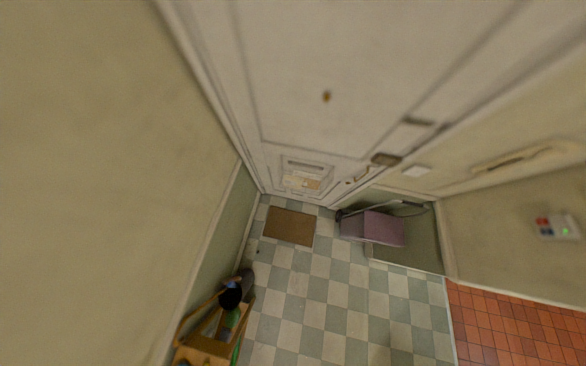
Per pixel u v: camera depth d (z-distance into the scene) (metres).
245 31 0.369
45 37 0.211
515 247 0.577
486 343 1.340
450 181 0.747
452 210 0.848
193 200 0.644
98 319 0.365
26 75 0.204
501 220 0.635
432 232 0.940
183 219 0.606
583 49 0.246
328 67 0.405
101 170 0.315
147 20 0.335
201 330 0.871
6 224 0.213
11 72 0.192
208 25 0.365
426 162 0.657
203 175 0.676
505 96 0.345
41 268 0.256
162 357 0.623
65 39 0.230
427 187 0.855
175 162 0.507
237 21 0.354
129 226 0.399
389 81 0.402
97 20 0.259
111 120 0.314
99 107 0.290
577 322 1.405
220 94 0.564
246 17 0.343
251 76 0.480
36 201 0.238
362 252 1.643
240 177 1.129
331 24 0.322
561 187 0.496
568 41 0.251
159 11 0.354
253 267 1.563
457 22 0.275
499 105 0.366
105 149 0.314
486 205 0.699
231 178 0.952
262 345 1.316
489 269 0.640
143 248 0.454
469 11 0.259
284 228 1.722
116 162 0.339
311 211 1.818
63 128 0.250
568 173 0.487
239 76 0.478
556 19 0.235
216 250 0.980
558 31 0.245
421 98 0.422
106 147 0.315
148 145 0.404
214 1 0.320
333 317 1.407
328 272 1.559
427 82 0.382
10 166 0.207
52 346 0.288
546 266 0.494
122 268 0.402
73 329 0.318
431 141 0.525
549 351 1.315
